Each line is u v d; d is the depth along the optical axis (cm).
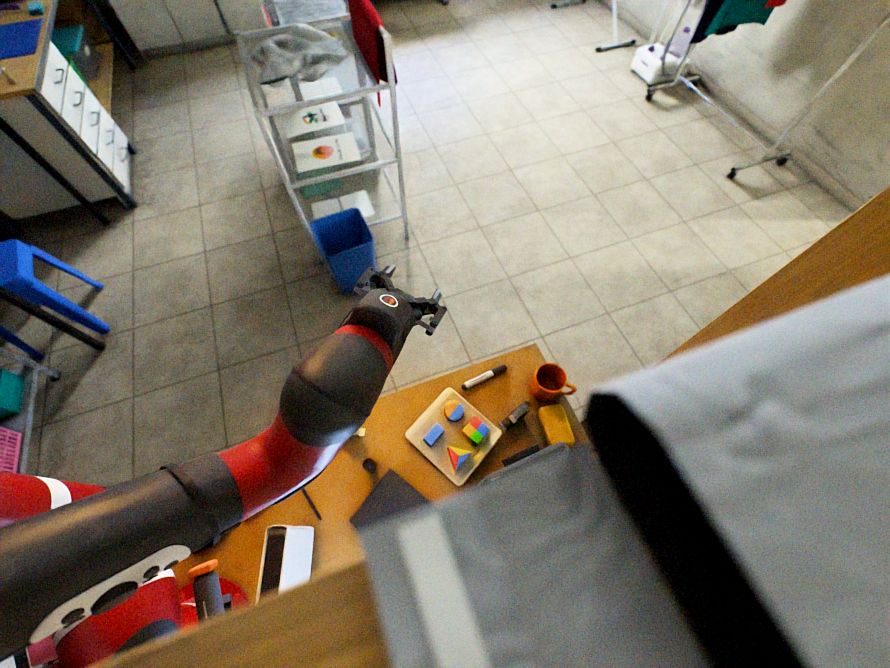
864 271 37.2
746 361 11.7
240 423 177.9
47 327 202.1
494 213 239.0
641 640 11.7
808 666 8.2
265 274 217.7
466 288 212.7
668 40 271.0
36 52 191.2
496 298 209.6
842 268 38.8
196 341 197.9
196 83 306.1
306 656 11.7
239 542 86.8
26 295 167.7
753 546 9.1
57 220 237.7
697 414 10.6
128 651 48.8
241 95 298.3
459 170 257.5
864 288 14.4
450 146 269.0
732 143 269.3
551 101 293.1
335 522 88.6
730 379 11.3
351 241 209.7
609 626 11.9
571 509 13.4
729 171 256.0
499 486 13.8
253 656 11.8
